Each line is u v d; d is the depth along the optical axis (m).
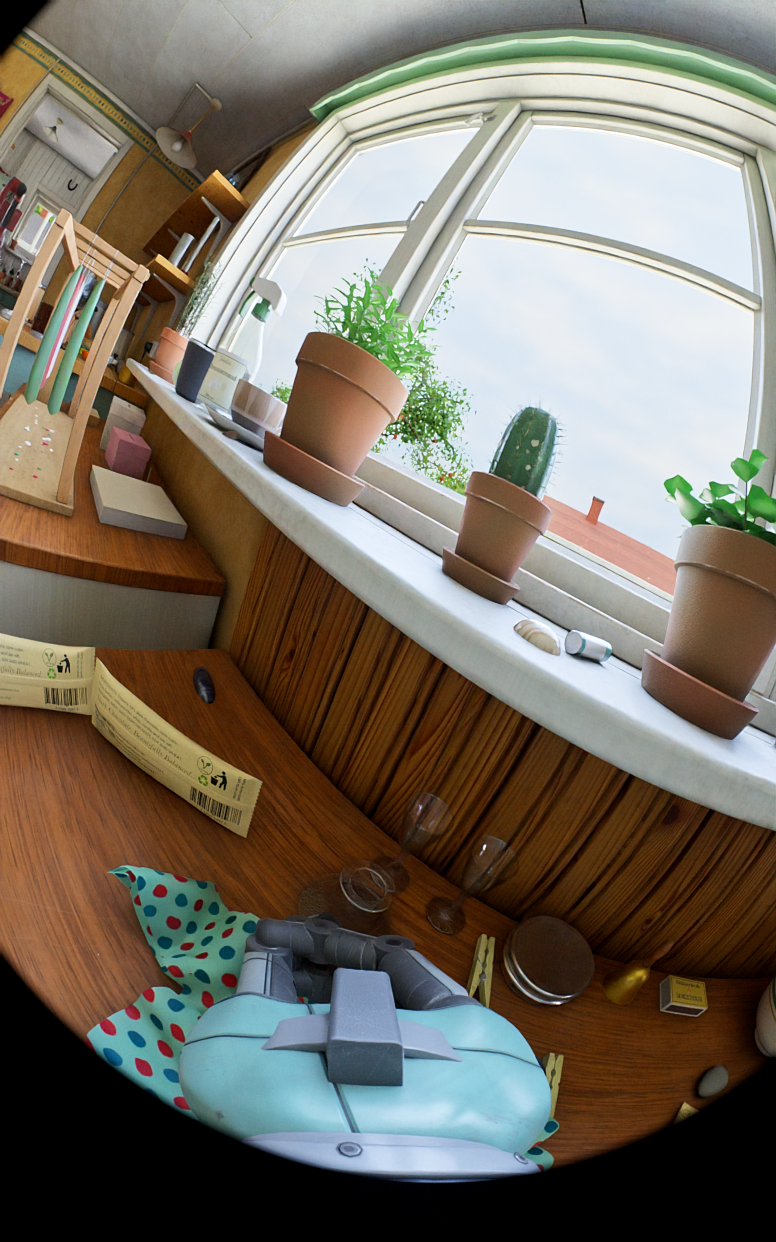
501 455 0.278
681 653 0.173
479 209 0.543
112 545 0.281
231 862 0.140
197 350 0.457
